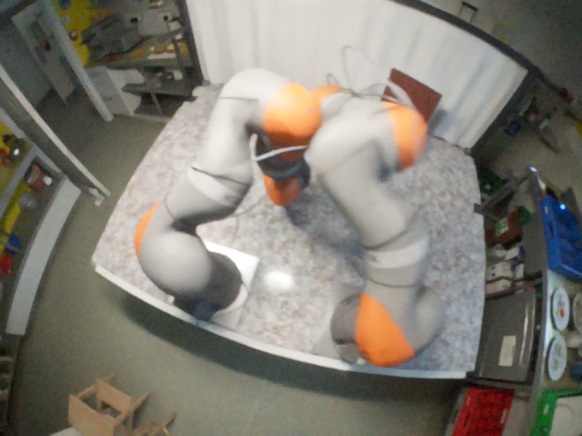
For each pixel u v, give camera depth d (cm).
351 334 66.1
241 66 126.1
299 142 44.3
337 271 91.5
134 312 152.4
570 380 43.6
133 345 140.8
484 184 207.2
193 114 129.1
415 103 95.9
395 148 34.4
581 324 54.8
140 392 124.0
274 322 82.9
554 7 43.1
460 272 89.7
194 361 140.2
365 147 35.0
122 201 103.7
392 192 107.3
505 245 177.1
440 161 117.3
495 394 95.8
